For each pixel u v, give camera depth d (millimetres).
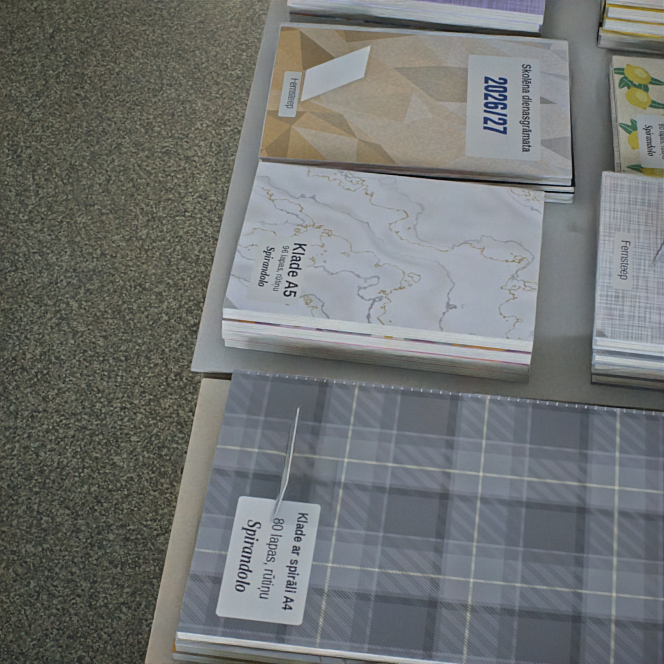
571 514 1061
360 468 1084
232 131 2240
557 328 1214
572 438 1102
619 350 1153
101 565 1772
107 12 2414
